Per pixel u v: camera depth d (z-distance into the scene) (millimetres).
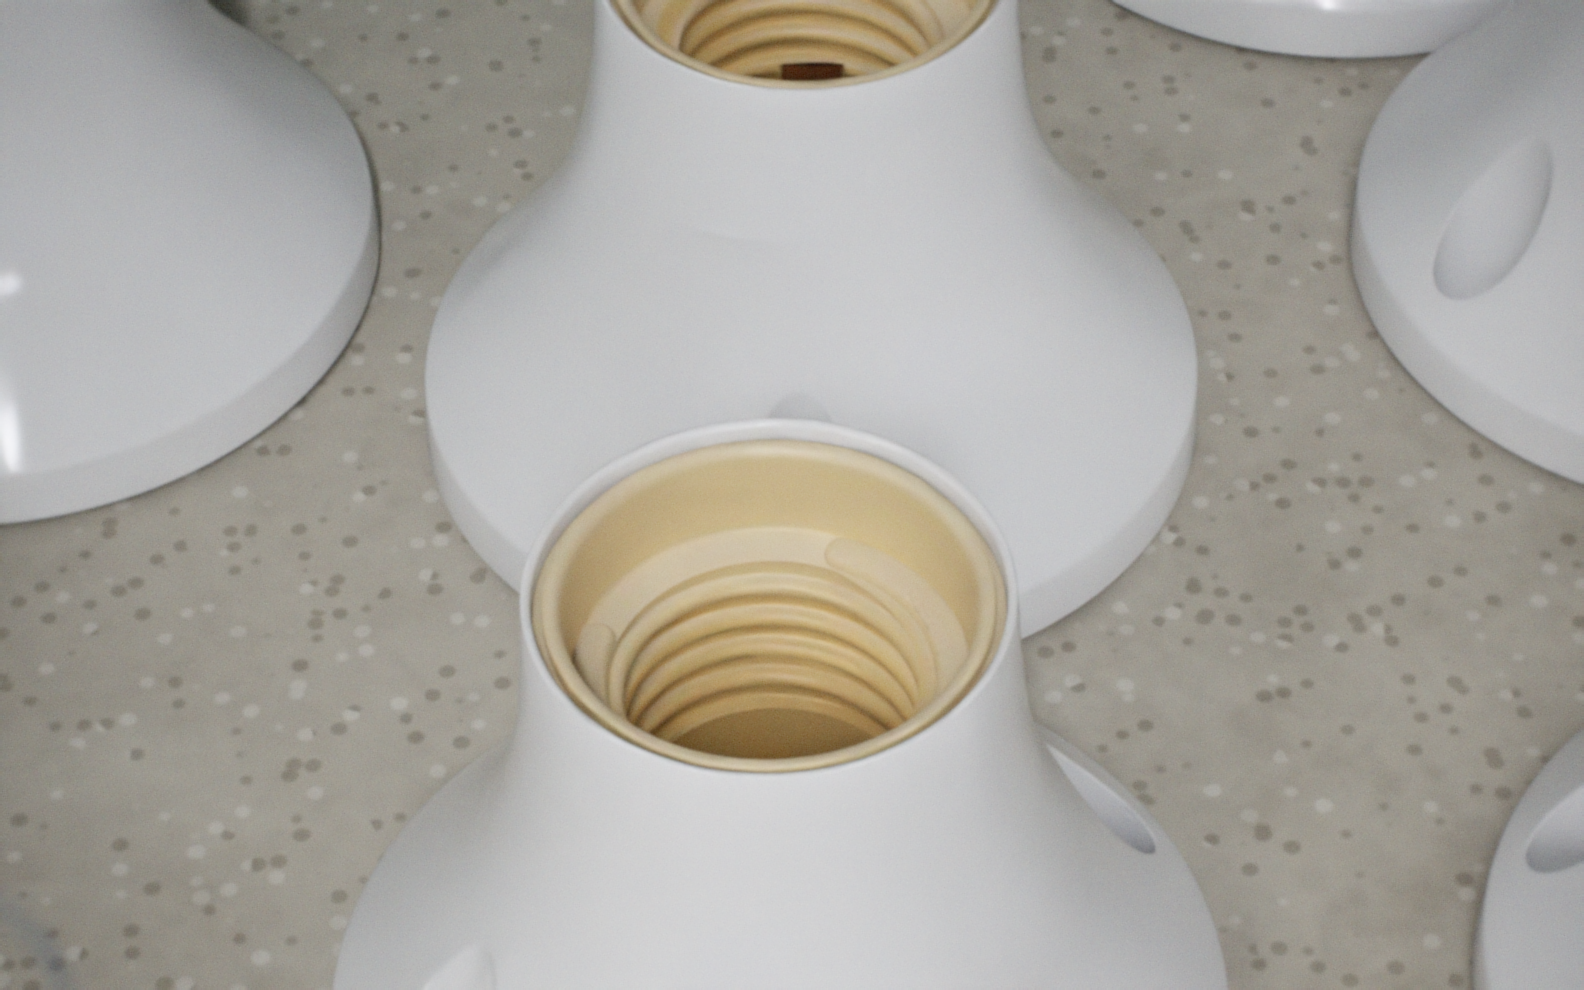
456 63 466
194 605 406
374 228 438
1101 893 347
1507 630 401
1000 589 328
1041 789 338
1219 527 411
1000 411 393
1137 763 389
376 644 402
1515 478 416
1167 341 414
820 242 381
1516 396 412
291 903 378
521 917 335
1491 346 414
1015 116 389
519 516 400
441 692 397
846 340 386
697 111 375
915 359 388
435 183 451
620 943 327
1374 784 387
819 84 372
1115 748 390
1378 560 408
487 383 407
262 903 378
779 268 382
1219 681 396
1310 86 461
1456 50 439
